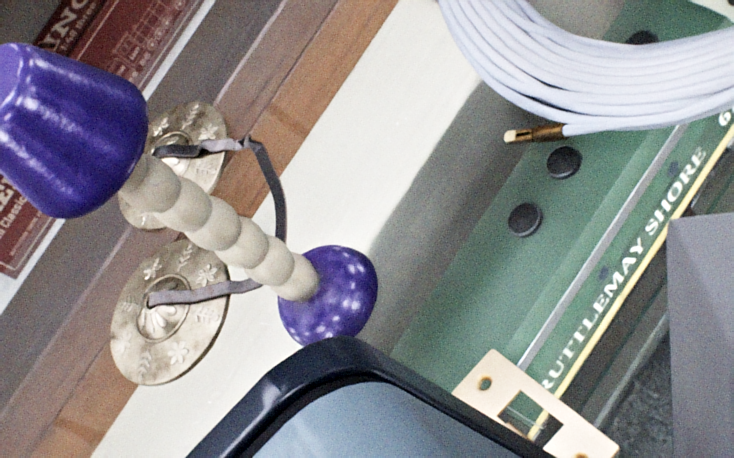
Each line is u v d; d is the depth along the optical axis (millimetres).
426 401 145
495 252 573
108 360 562
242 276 605
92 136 307
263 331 631
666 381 719
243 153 565
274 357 644
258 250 380
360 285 409
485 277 570
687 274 75
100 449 589
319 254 417
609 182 556
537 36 407
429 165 664
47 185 310
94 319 543
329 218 629
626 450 716
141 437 604
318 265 413
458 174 683
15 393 532
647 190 567
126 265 542
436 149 662
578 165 564
